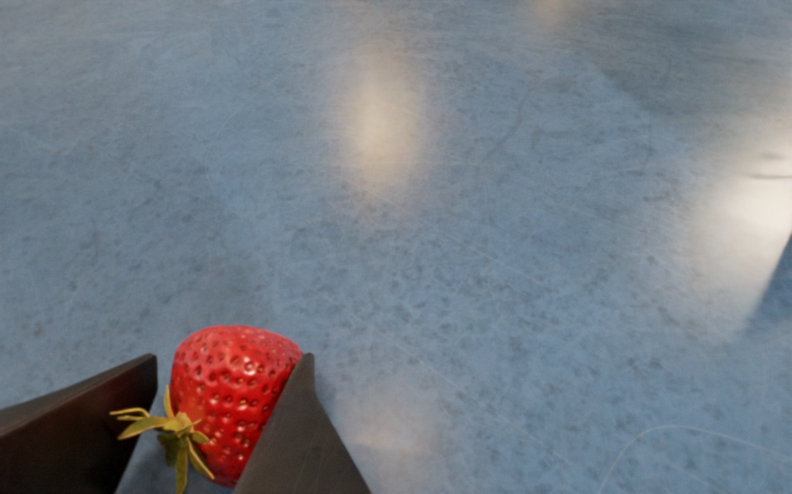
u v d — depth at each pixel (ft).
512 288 0.519
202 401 0.345
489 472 0.402
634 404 0.434
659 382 0.446
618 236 0.559
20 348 0.496
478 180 0.628
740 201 0.586
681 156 0.642
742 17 0.873
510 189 0.615
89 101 0.785
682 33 0.845
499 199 0.605
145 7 1.002
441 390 0.449
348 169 0.652
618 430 0.420
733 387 0.440
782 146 0.646
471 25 0.895
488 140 0.680
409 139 0.688
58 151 0.704
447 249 0.557
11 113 0.772
